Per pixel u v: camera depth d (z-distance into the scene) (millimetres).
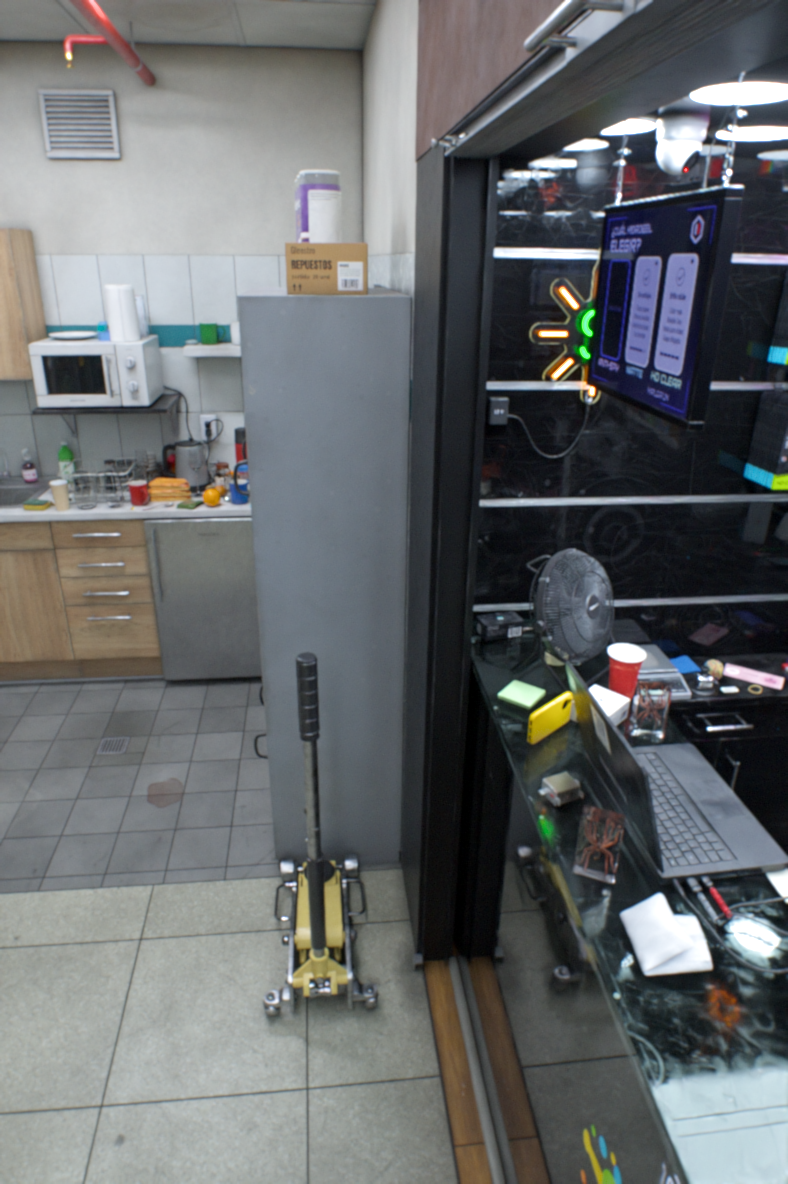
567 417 1801
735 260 1694
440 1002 2056
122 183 3175
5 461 3511
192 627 3444
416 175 1683
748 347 1778
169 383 3525
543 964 1302
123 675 3621
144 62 3008
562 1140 1216
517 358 1732
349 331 1835
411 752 2138
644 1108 889
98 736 3189
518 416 1787
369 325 1834
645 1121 887
